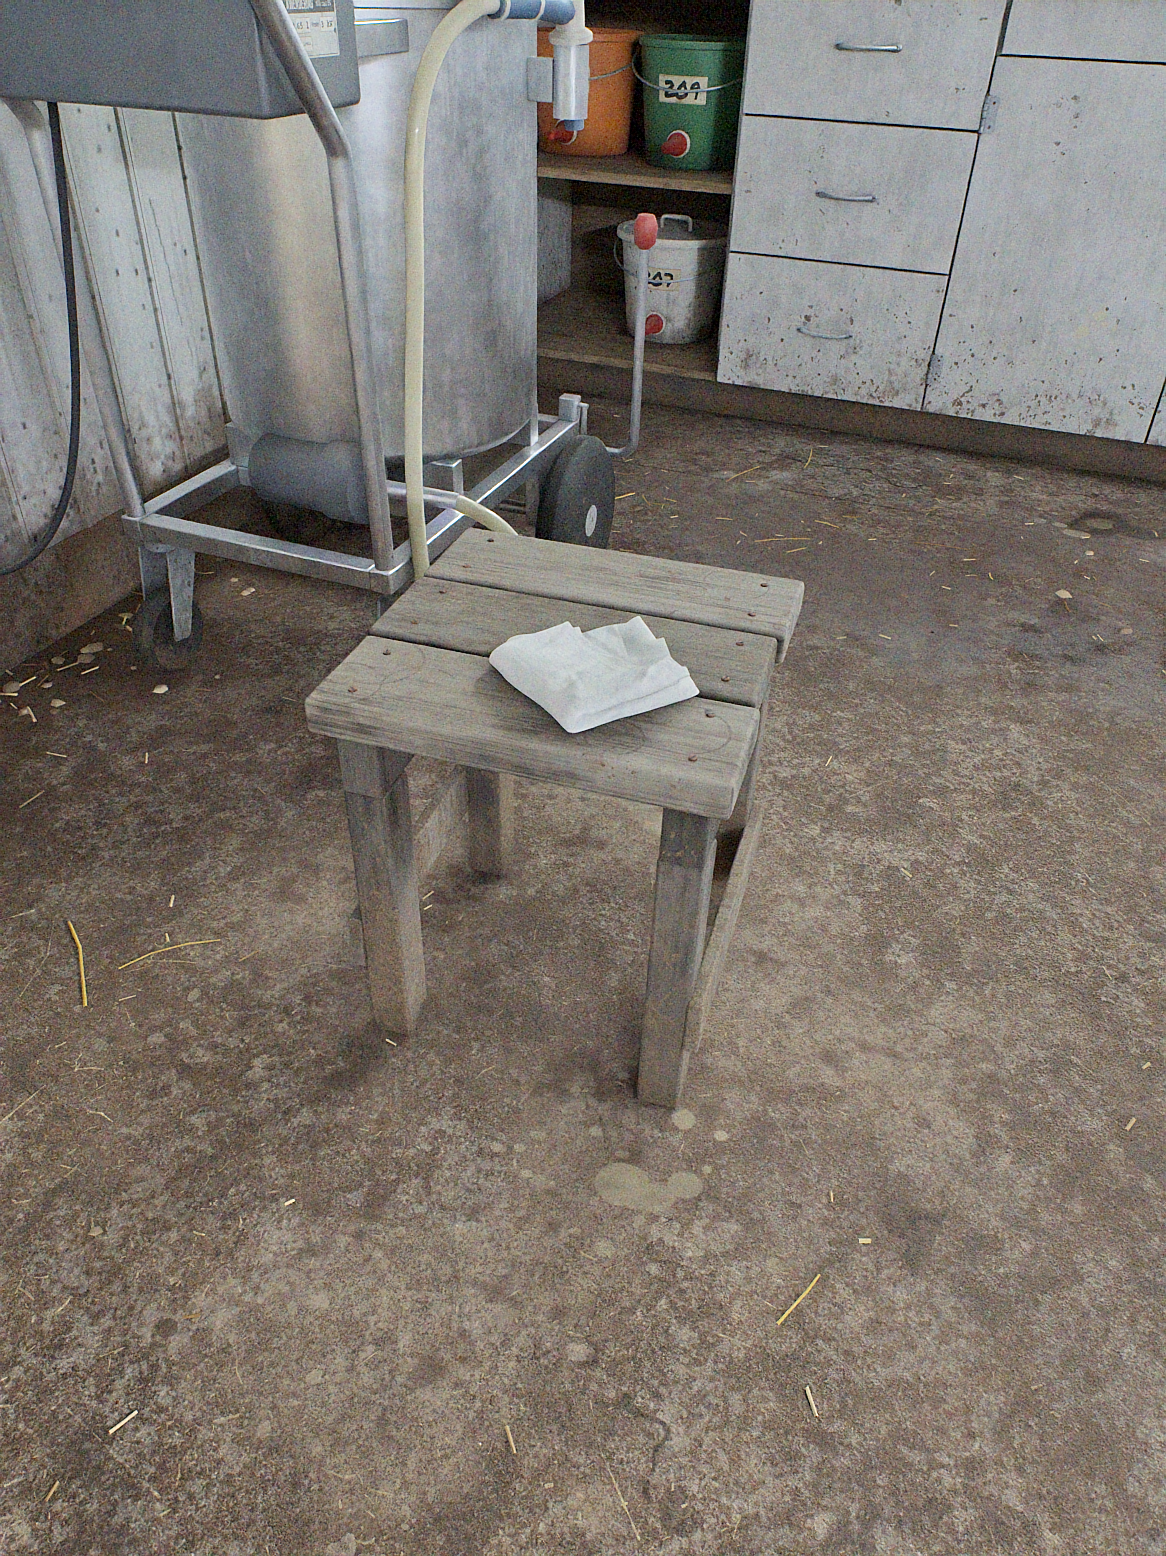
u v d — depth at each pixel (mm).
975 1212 946
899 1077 1059
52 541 1621
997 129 2034
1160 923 1241
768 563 1959
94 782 1397
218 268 1384
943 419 2422
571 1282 887
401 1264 895
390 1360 834
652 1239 918
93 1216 921
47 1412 798
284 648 1676
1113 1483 779
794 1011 1122
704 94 2306
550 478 1658
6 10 1035
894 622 1795
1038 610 1842
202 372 1832
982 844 1345
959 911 1248
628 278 2635
